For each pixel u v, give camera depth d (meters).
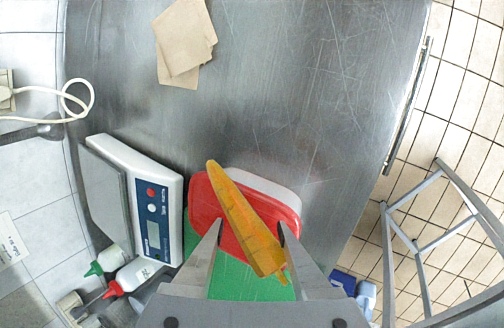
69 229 0.502
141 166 0.377
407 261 1.082
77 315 0.500
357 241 1.189
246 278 0.392
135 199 0.390
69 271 0.520
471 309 0.282
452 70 0.737
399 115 0.221
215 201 0.294
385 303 0.502
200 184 0.298
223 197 0.194
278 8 0.240
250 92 0.293
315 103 0.260
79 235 0.538
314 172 0.288
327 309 0.086
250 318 0.080
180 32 0.288
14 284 0.349
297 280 0.123
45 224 0.428
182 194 0.398
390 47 0.203
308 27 0.234
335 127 0.258
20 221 0.361
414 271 1.076
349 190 0.274
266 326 0.076
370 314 1.070
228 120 0.321
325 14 0.220
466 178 0.831
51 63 0.341
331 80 0.243
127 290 0.429
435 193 0.923
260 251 0.172
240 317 0.080
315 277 0.123
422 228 0.997
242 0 0.254
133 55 0.372
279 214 0.256
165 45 0.302
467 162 0.811
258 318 0.080
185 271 0.119
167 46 0.302
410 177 0.964
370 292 1.149
